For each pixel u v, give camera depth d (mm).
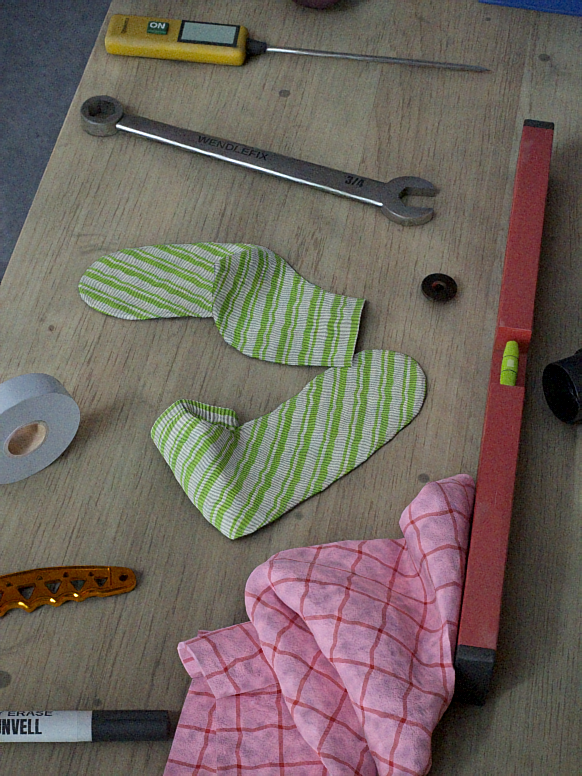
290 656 1004
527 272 1177
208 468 1104
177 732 1005
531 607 1076
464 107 1353
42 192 1285
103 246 1254
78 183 1292
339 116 1343
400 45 1396
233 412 1147
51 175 1297
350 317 1205
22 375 1084
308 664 1004
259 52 1375
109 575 1076
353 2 1428
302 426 1153
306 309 1215
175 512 1113
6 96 2668
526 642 1060
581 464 1144
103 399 1168
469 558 1035
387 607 1018
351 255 1254
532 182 1230
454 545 1037
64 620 1062
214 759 996
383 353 1195
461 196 1293
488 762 1010
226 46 1363
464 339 1208
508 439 1090
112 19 1381
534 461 1145
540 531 1111
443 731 1022
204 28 1374
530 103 1358
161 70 1371
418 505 1052
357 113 1346
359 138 1329
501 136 1334
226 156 1301
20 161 2582
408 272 1245
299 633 1020
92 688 1034
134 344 1198
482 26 1413
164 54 1371
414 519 1051
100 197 1284
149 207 1279
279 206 1282
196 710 1016
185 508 1115
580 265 1253
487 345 1205
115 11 1414
